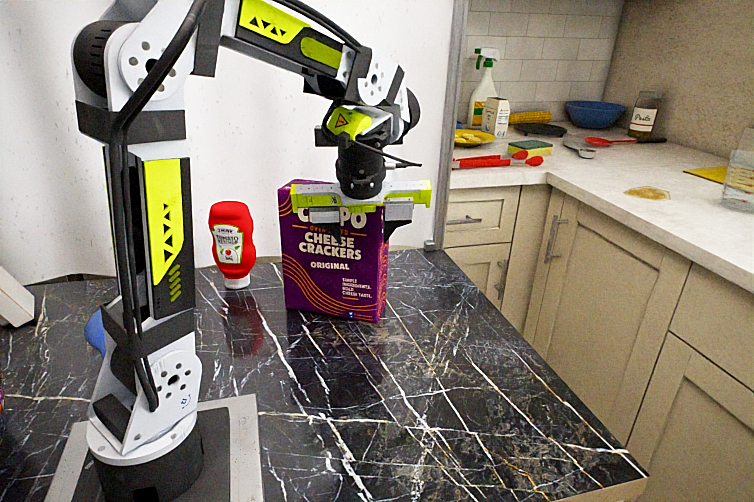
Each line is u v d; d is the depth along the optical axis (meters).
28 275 0.844
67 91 0.743
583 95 1.872
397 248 1.264
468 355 0.702
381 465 0.524
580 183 1.152
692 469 0.924
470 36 1.663
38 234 0.832
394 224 0.660
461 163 1.221
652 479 1.025
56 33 0.709
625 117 1.793
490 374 0.665
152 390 0.401
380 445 0.549
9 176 0.776
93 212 0.830
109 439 0.420
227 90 0.818
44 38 0.708
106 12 0.354
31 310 0.747
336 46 0.459
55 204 0.827
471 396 0.625
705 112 1.479
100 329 0.707
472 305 0.827
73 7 0.705
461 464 0.528
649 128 1.622
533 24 1.700
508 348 0.720
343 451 0.540
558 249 1.263
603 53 1.817
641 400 1.026
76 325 0.742
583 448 0.553
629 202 1.037
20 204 0.799
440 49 0.864
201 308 0.795
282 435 0.558
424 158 0.950
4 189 0.778
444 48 0.866
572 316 1.243
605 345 1.131
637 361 1.027
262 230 0.950
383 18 0.834
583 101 1.868
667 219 0.950
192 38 0.346
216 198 0.889
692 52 1.504
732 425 0.836
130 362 0.415
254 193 0.912
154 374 0.405
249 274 0.904
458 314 0.800
